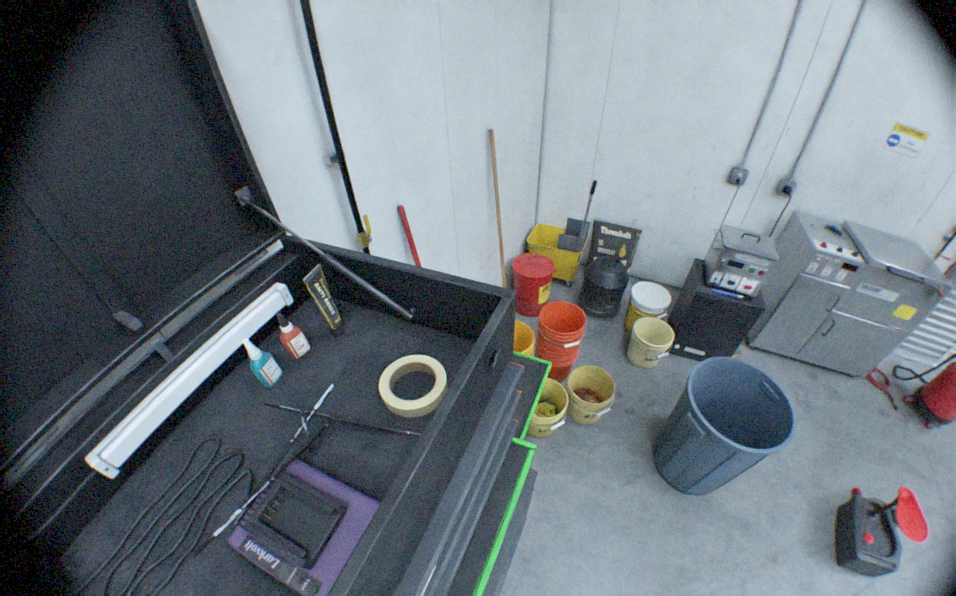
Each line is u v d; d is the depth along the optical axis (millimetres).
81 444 381
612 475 1930
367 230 1010
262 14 579
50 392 393
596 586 1537
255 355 537
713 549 1629
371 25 846
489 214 2088
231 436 514
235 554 395
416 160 1249
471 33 1311
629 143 2464
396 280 634
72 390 397
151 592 347
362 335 674
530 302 2703
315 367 617
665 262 2996
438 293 615
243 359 625
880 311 1954
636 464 1974
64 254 389
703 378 1777
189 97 494
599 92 2304
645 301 2468
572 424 2161
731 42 1811
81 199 393
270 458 493
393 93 1022
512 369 653
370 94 936
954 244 1897
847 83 1676
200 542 400
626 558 1622
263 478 425
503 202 2261
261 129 675
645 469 1951
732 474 1566
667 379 2403
